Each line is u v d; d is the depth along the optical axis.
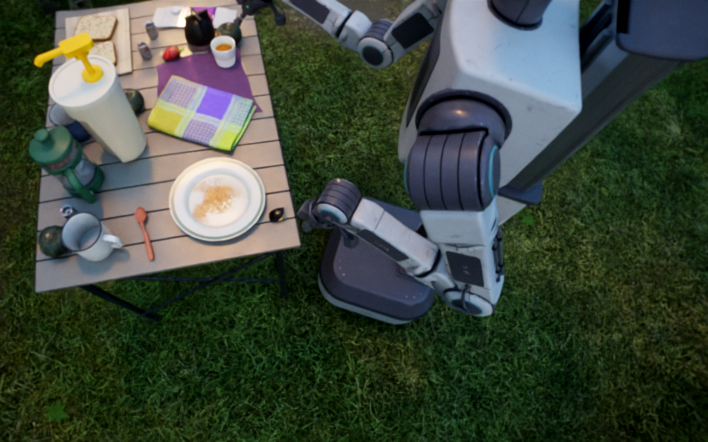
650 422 1.474
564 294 1.644
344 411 1.406
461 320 1.550
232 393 1.396
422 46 2.123
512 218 1.771
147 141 0.955
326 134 1.828
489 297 0.662
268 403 1.391
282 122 1.850
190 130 0.959
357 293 1.333
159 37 1.086
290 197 0.935
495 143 0.467
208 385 1.393
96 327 1.432
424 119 0.495
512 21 0.473
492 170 0.436
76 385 1.343
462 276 0.645
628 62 0.434
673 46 0.423
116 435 1.297
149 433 1.317
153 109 0.955
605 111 0.508
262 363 1.443
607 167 1.940
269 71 1.954
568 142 0.586
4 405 1.301
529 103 0.449
